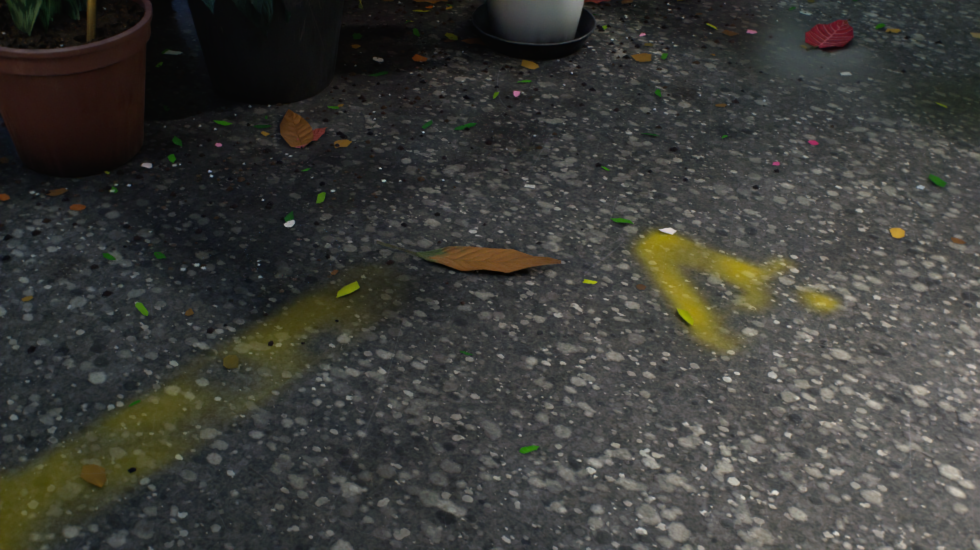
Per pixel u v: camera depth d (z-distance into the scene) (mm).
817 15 1247
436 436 685
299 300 793
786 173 959
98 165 919
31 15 853
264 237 856
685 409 711
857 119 1045
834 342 771
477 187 925
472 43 1148
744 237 875
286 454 669
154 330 761
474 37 1172
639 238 870
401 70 1102
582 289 813
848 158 983
